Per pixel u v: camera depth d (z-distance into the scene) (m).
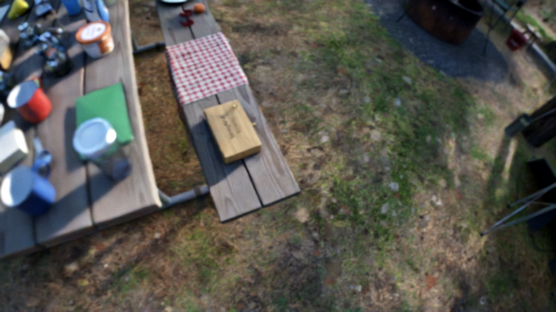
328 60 1.889
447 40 2.400
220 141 0.864
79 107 0.541
